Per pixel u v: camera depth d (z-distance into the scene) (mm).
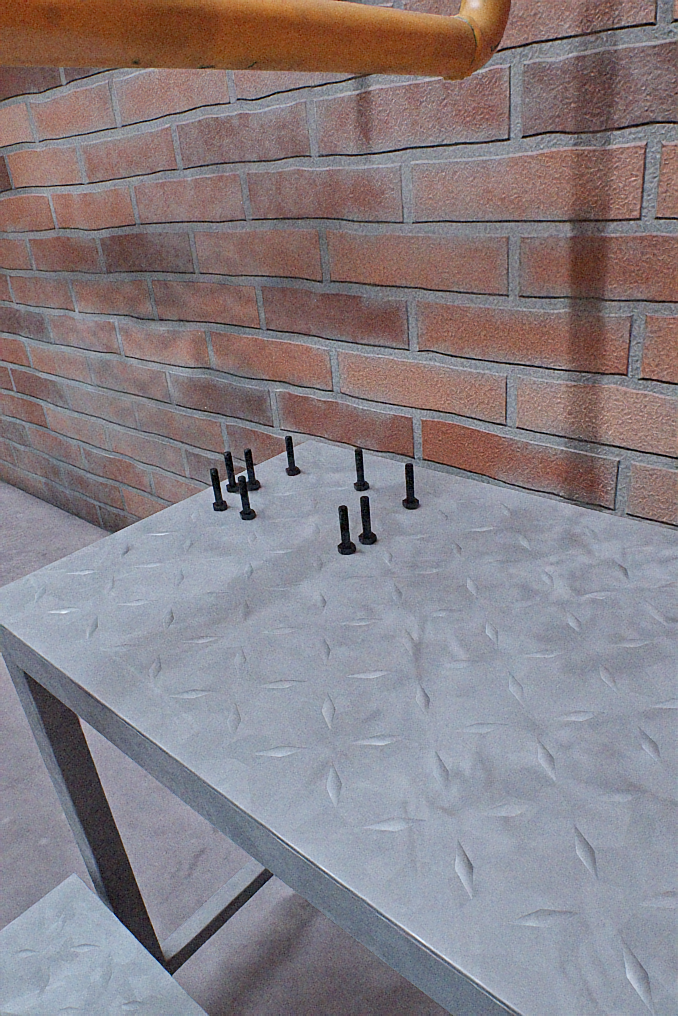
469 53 433
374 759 283
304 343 941
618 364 670
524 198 666
